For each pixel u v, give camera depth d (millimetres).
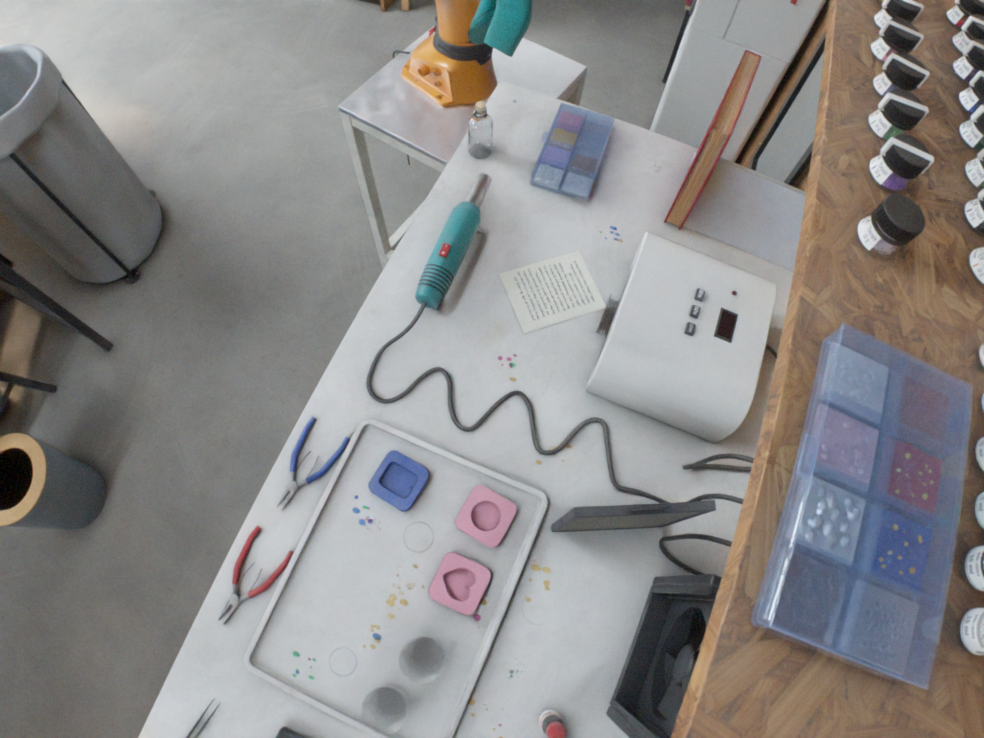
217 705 569
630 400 691
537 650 609
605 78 2216
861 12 463
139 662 1341
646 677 577
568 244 816
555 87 1187
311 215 1904
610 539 659
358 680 587
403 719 572
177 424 1605
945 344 325
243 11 2365
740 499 546
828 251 348
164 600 1410
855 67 427
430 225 822
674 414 673
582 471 690
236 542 642
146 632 1373
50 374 1649
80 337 1703
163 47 2269
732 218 846
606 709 584
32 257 1821
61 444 1562
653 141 903
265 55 2235
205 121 2079
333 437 697
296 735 551
